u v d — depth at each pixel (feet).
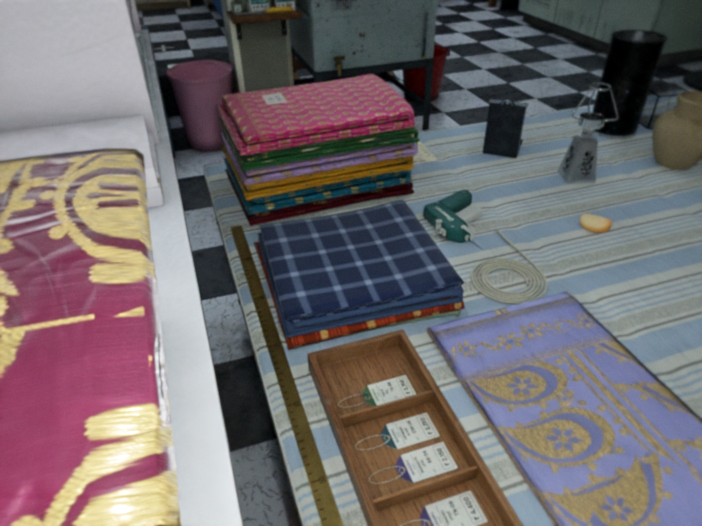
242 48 6.762
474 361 2.189
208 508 0.831
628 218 3.097
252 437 3.728
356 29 6.760
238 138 2.998
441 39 11.745
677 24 9.604
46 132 1.685
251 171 2.917
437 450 1.865
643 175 3.512
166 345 1.110
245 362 4.282
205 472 0.880
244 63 6.869
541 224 3.058
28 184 0.817
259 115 3.029
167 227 1.466
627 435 1.899
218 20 13.308
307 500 1.761
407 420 1.965
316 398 2.090
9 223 0.713
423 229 2.689
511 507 1.635
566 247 2.876
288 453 1.922
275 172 3.041
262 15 6.197
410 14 6.877
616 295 2.560
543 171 3.571
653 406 2.000
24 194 0.786
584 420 1.951
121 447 0.466
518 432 1.921
